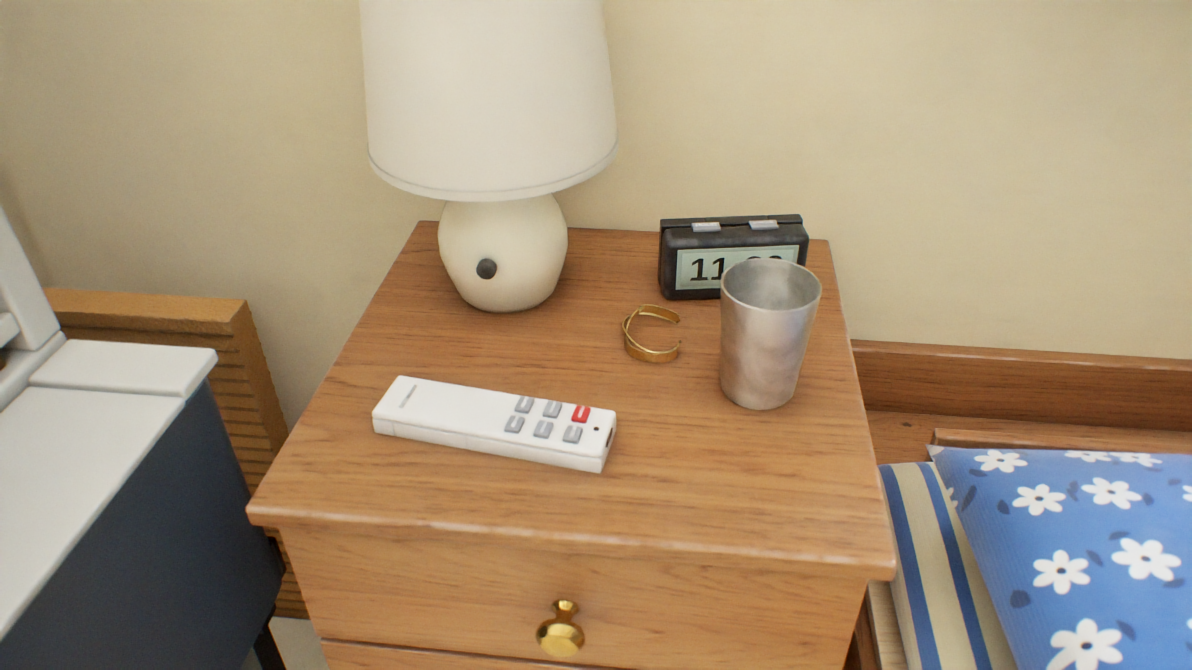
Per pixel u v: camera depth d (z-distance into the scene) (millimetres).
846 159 773
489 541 533
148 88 814
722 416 611
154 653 549
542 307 728
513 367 661
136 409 552
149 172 871
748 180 797
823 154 772
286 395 1042
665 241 703
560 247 702
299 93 798
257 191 869
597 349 678
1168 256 792
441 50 541
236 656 656
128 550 516
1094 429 888
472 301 717
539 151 584
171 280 954
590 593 573
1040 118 730
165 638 561
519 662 635
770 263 609
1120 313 834
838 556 508
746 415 612
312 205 871
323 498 550
